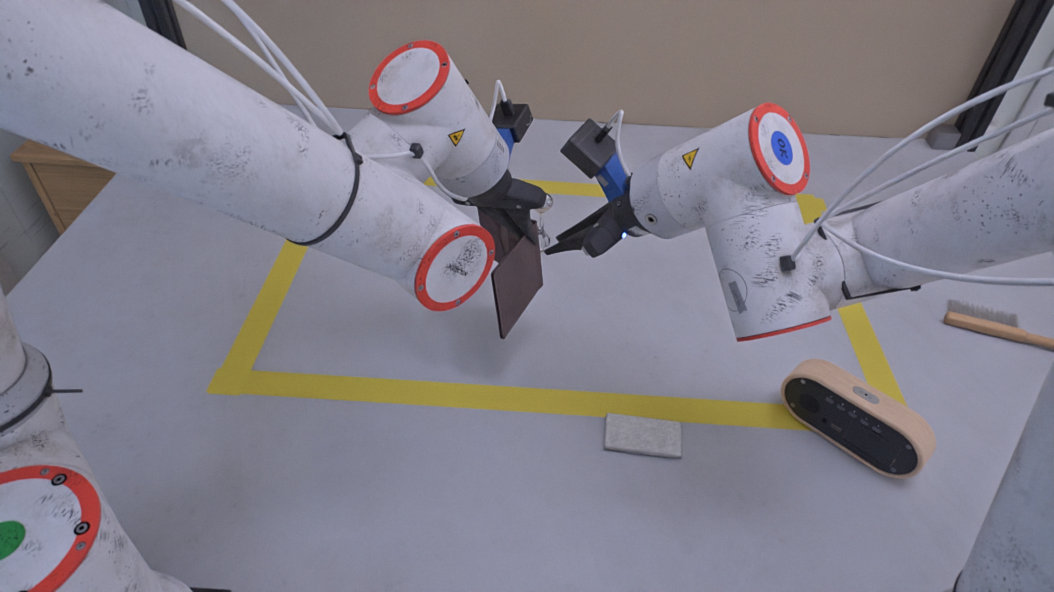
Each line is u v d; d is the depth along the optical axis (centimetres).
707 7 123.7
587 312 99.8
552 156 129.9
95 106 33.3
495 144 69.0
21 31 30.1
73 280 101.5
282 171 42.0
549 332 96.6
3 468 51.0
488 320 98.0
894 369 93.6
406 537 74.0
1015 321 99.2
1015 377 93.2
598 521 76.0
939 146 134.9
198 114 37.1
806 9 123.0
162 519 74.8
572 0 124.2
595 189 122.4
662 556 73.3
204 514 75.3
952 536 76.1
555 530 75.1
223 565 71.3
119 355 91.3
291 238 47.3
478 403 87.3
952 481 81.2
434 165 64.6
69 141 34.2
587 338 96.0
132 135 35.2
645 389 89.7
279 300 99.6
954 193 50.2
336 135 49.2
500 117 77.6
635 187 66.1
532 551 73.3
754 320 58.3
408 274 55.0
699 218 63.1
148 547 72.5
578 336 96.3
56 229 195.7
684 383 90.7
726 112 136.7
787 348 95.8
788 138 59.4
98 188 176.4
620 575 71.7
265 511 75.8
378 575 71.0
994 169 47.4
